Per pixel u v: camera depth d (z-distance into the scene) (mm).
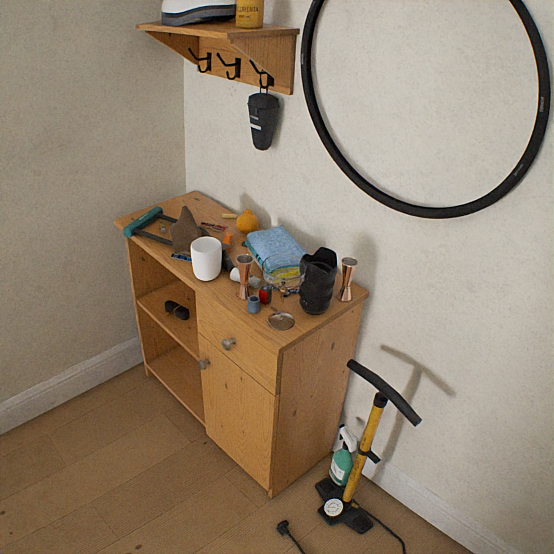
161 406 1943
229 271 1392
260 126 1370
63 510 1475
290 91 1312
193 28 1159
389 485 1612
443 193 1092
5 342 1602
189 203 1756
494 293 1077
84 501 1524
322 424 1597
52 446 1707
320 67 1217
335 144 1286
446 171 1064
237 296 1317
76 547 1357
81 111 1456
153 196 1832
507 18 791
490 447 1228
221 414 1582
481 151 975
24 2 1118
